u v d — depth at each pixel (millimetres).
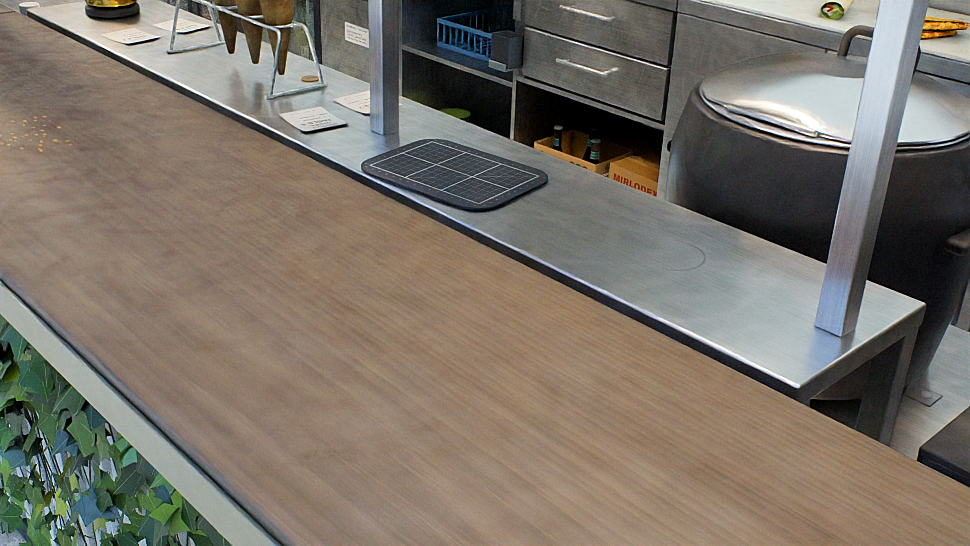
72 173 1092
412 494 652
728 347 818
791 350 817
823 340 832
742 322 854
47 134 1192
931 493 669
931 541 628
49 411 1540
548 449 697
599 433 715
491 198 1055
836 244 814
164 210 1017
